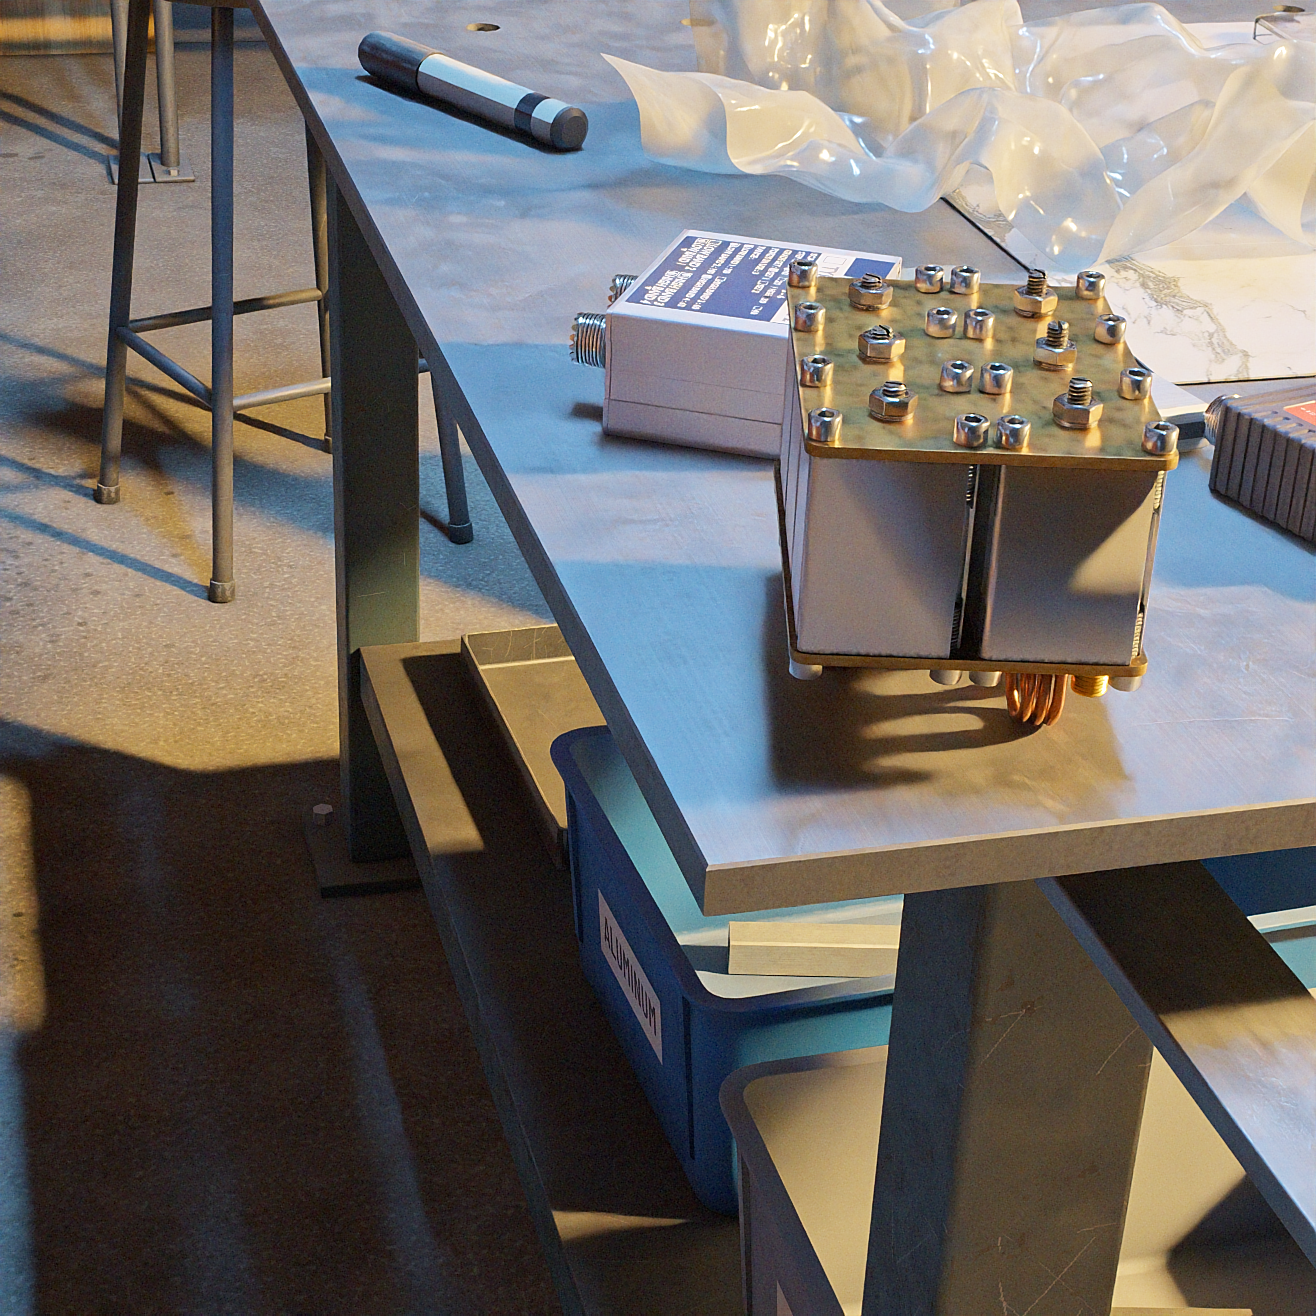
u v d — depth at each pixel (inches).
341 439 73.85
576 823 59.19
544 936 63.29
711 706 21.92
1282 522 25.85
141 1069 71.41
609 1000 59.20
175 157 148.76
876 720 21.82
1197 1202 52.59
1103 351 21.99
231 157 92.12
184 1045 72.50
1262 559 25.17
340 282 71.46
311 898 79.66
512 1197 67.09
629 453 26.95
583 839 58.76
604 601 23.70
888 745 21.43
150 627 96.03
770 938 61.51
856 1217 50.27
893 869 20.07
